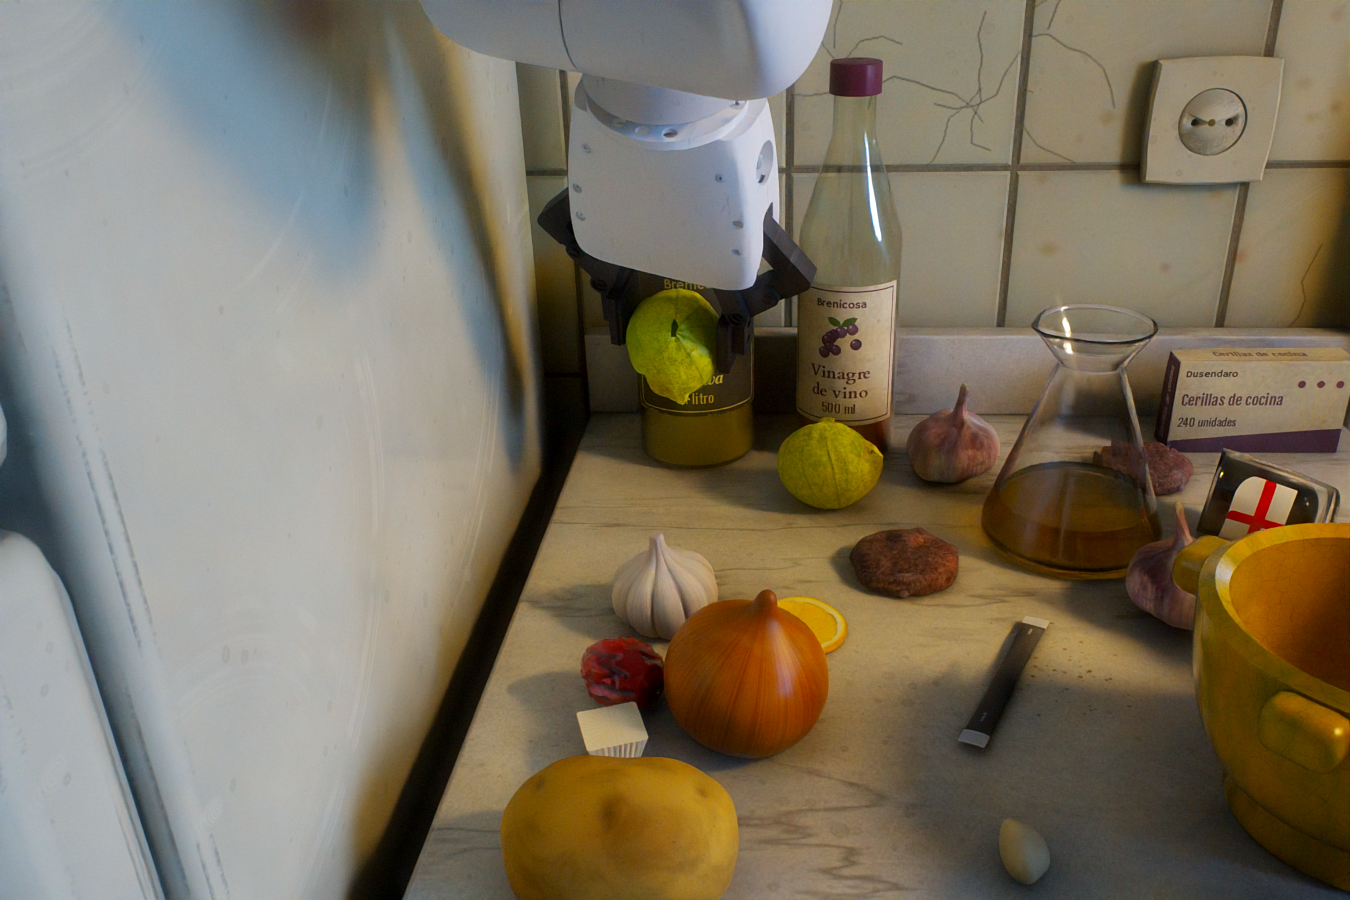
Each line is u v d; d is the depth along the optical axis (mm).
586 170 552
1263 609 486
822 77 751
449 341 588
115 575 303
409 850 533
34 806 269
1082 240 785
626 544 676
